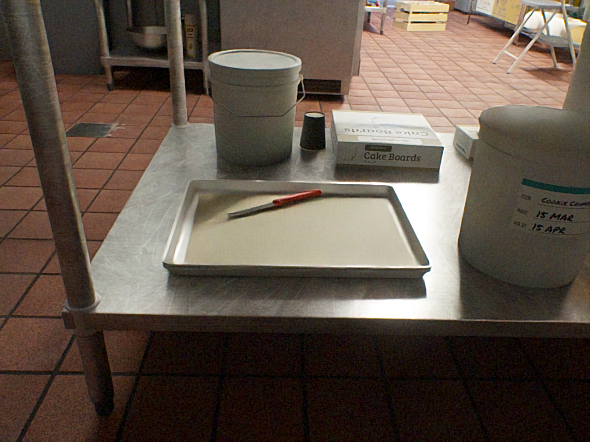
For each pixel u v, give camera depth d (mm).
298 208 1037
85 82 2734
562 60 4065
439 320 766
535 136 770
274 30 2439
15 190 1579
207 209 1012
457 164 1324
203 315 747
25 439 816
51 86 588
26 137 1979
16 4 532
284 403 907
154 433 838
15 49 555
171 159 1254
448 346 1064
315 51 2495
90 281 732
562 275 843
